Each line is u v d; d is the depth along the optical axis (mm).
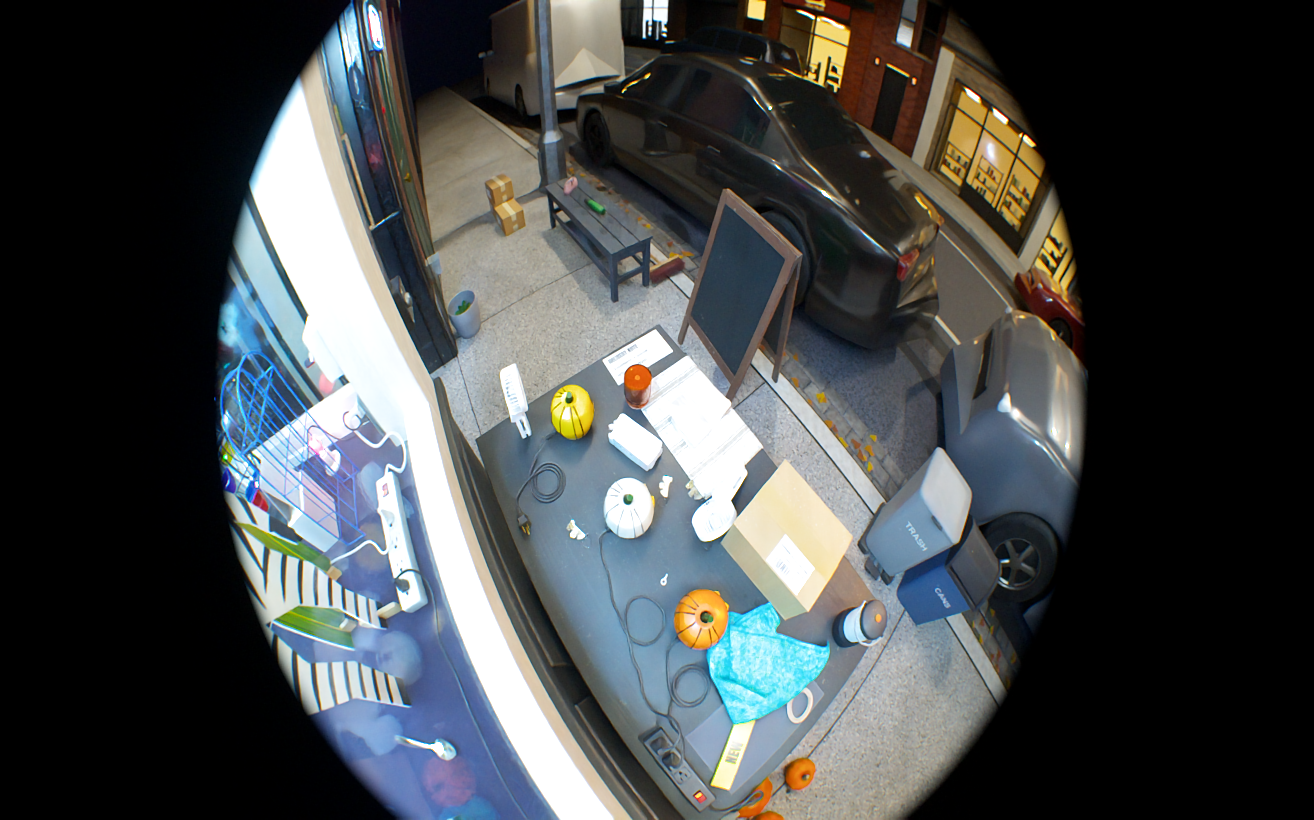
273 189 197
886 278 1679
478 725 361
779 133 1924
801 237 2142
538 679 439
